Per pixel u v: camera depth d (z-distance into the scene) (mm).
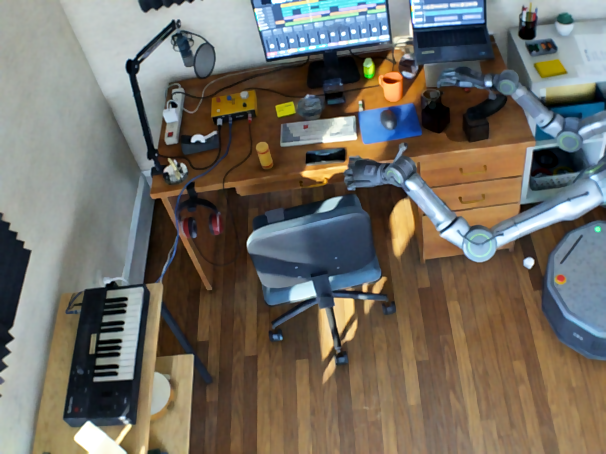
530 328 2706
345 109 2652
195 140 2620
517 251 2962
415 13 2637
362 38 2664
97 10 2677
